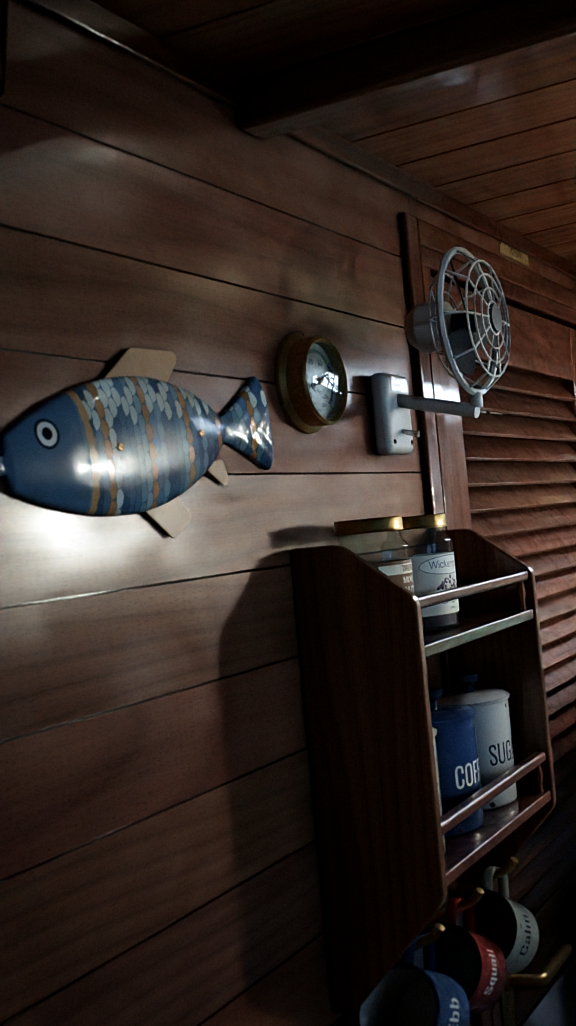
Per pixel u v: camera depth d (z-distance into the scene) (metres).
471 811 1.214
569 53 1.214
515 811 1.352
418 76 1.100
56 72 0.918
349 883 1.153
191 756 0.994
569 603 2.020
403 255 1.490
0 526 0.819
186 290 1.051
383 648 1.140
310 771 1.168
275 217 1.207
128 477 0.930
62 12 0.919
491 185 1.621
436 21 1.091
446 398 1.583
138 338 0.981
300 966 1.118
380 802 1.143
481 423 1.727
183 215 1.058
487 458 1.709
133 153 0.999
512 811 1.354
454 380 1.616
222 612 1.055
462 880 1.439
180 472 0.995
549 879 1.809
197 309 1.064
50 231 0.895
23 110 0.880
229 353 1.105
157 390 0.979
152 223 1.014
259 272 1.168
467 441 1.689
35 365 0.866
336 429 1.285
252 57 1.102
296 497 1.193
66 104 0.926
